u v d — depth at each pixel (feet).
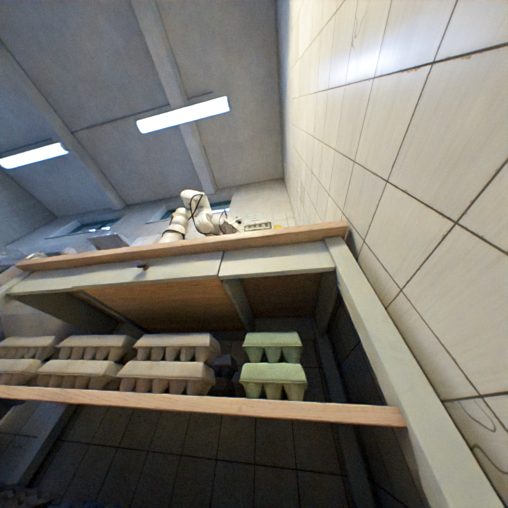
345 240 1.685
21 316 2.862
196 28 5.546
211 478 1.873
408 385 0.754
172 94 6.263
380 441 1.390
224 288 1.766
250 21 5.391
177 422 2.285
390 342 0.888
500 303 0.536
